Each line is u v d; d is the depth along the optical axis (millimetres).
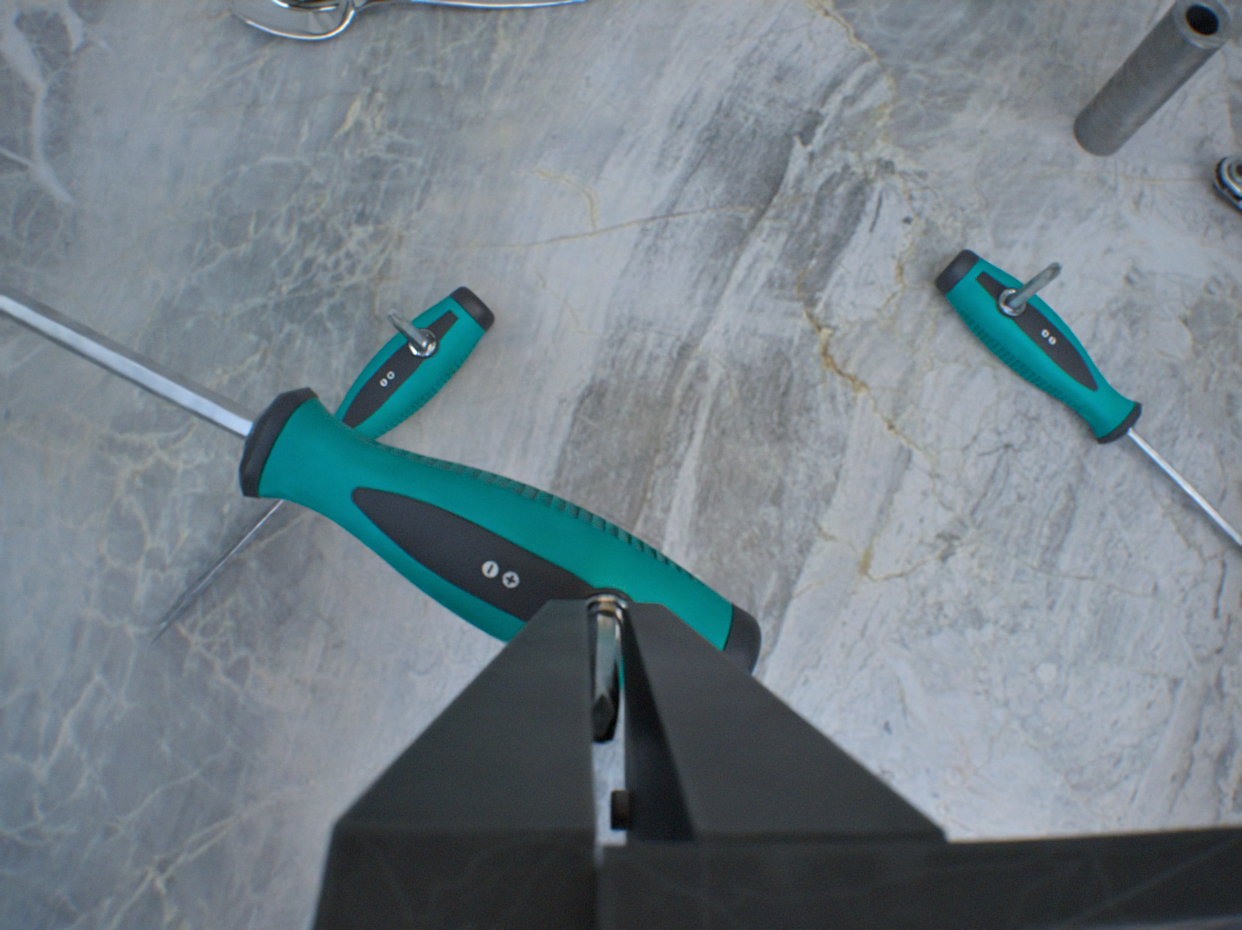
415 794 67
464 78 469
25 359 457
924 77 459
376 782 69
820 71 462
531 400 443
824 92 460
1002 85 457
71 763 426
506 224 456
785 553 428
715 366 442
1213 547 420
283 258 458
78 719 429
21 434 451
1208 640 414
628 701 140
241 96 473
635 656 128
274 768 423
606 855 56
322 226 460
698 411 439
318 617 432
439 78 469
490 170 461
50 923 415
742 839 62
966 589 422
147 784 424
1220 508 423
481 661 426
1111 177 448
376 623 431
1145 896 56
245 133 469
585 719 88
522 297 450
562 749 79
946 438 433
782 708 95
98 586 438
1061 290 441
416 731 423
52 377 455
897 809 67
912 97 458
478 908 58
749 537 430
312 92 471
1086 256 443
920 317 441
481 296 451
